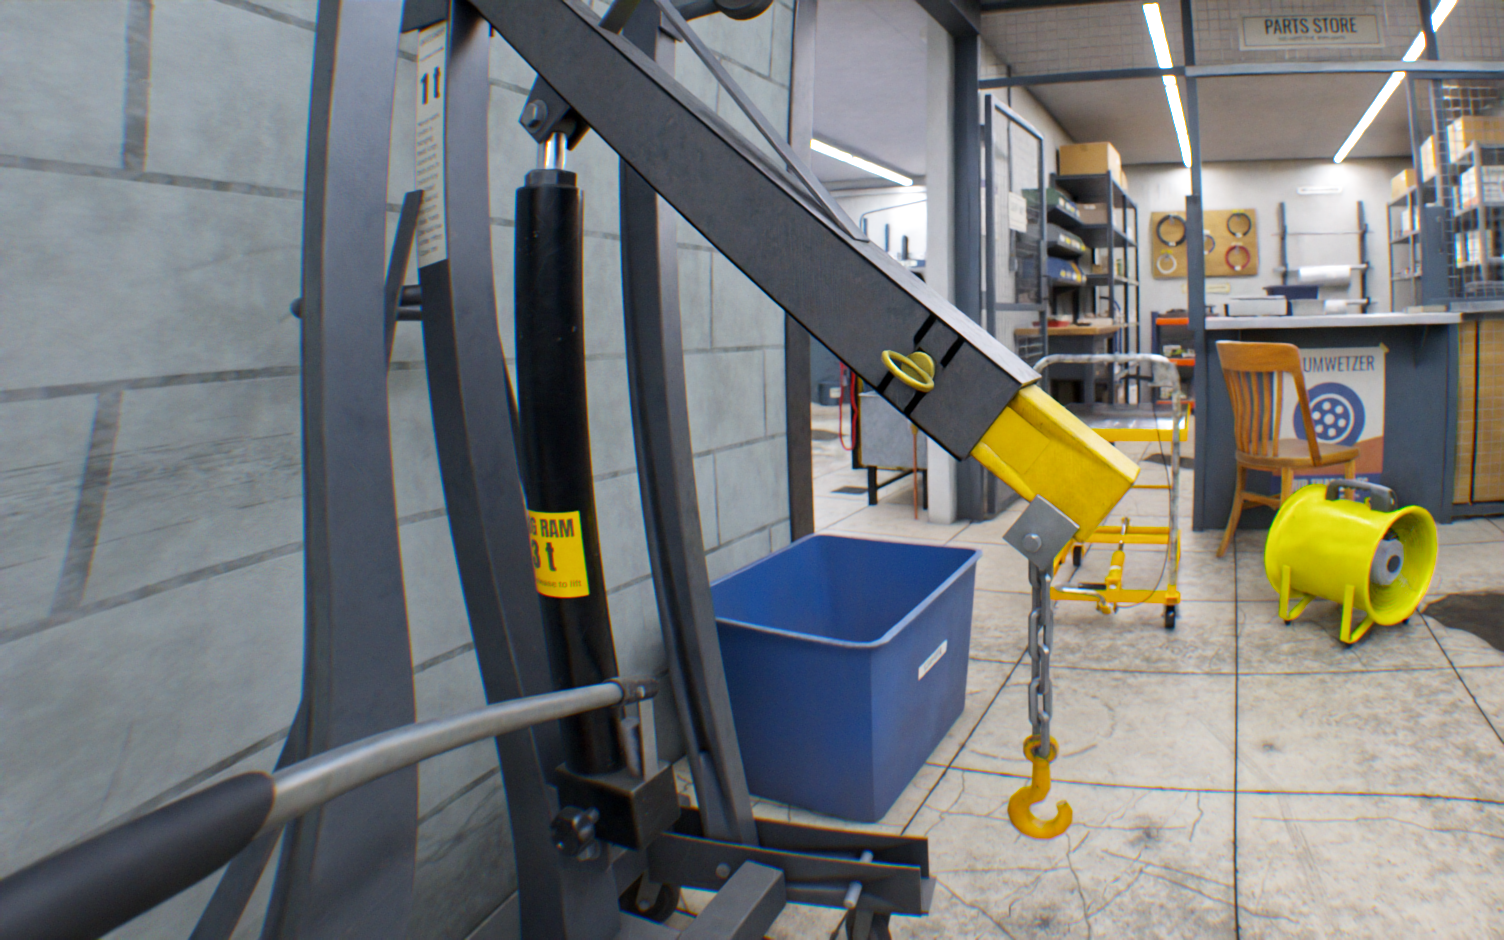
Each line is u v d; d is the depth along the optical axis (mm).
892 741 1350
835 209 672
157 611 689
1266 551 2291
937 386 610
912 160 8006
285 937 484
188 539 705
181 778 714
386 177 580
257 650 754
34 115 633
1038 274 4634
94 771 672
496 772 1022
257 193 764
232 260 740
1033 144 5569
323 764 290
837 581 1957
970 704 1834
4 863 648
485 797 999
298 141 808
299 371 805
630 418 1460
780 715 1323
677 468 957
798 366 2099
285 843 503
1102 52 4660
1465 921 979
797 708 1312
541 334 729
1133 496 4209
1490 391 3172
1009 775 1482
